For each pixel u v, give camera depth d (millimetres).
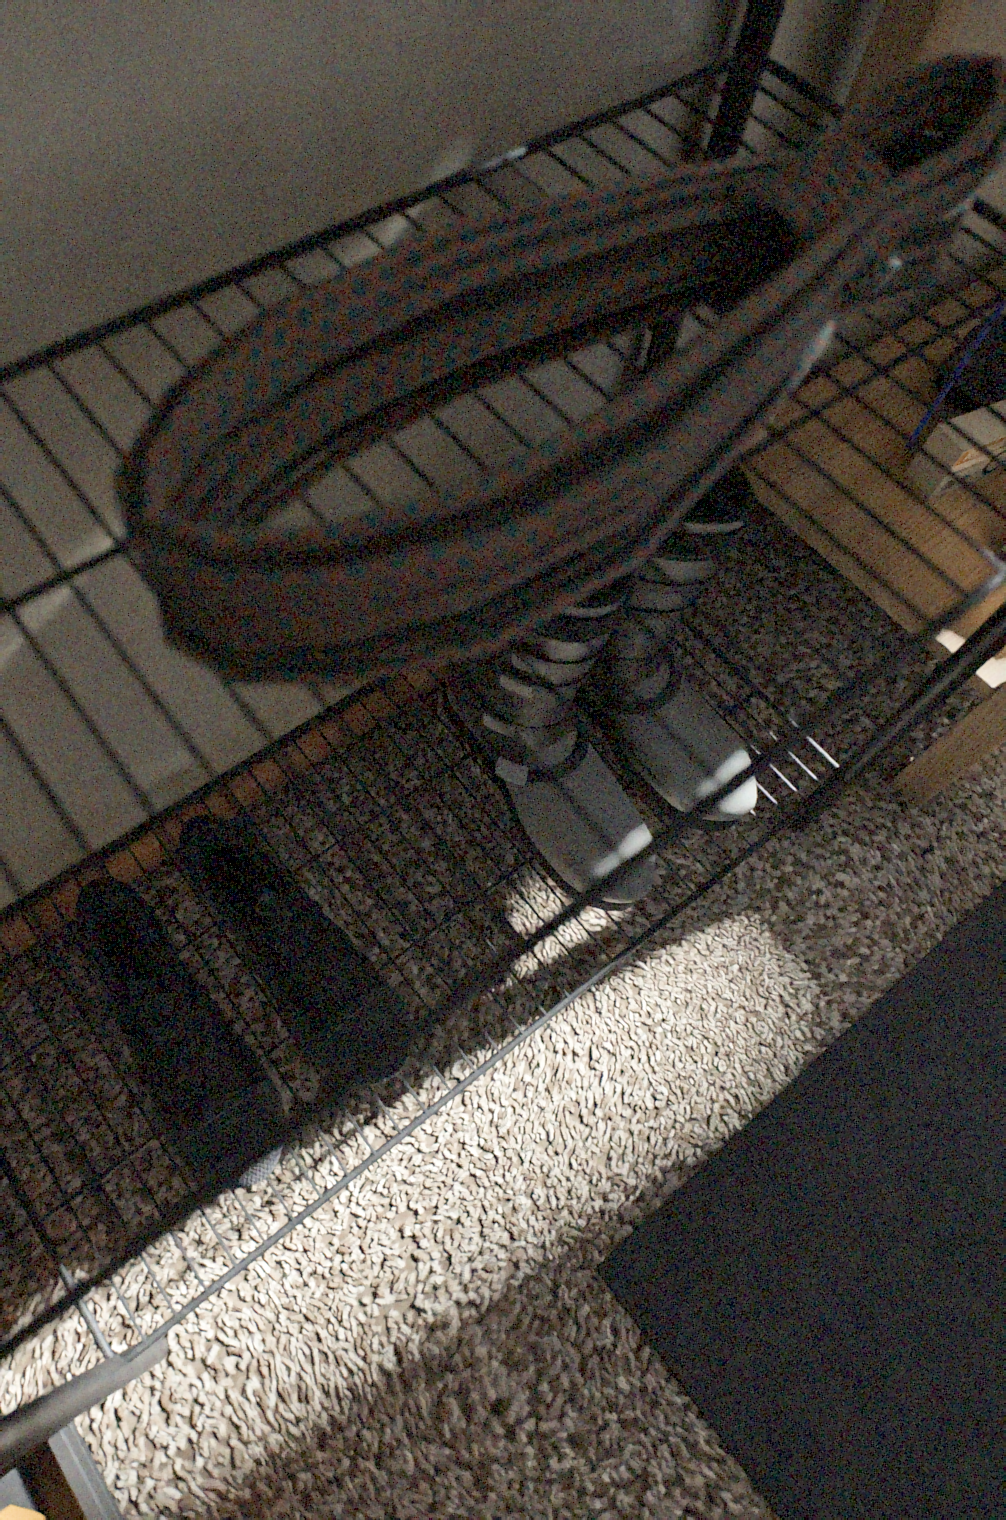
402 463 789
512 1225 913
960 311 1217
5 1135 922
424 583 361
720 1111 971
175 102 451
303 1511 806
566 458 373
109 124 440
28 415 529
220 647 395
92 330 486
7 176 429
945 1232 928
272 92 478
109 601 688
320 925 354
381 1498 813
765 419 473
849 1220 928
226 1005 989
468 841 1087
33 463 555
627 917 1057
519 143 607
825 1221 926
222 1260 886
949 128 495
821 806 1050
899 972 1047
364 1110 951
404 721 1151
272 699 953
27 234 454
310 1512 806
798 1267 907
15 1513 763
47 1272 873
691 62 650
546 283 456
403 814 1097
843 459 1089
